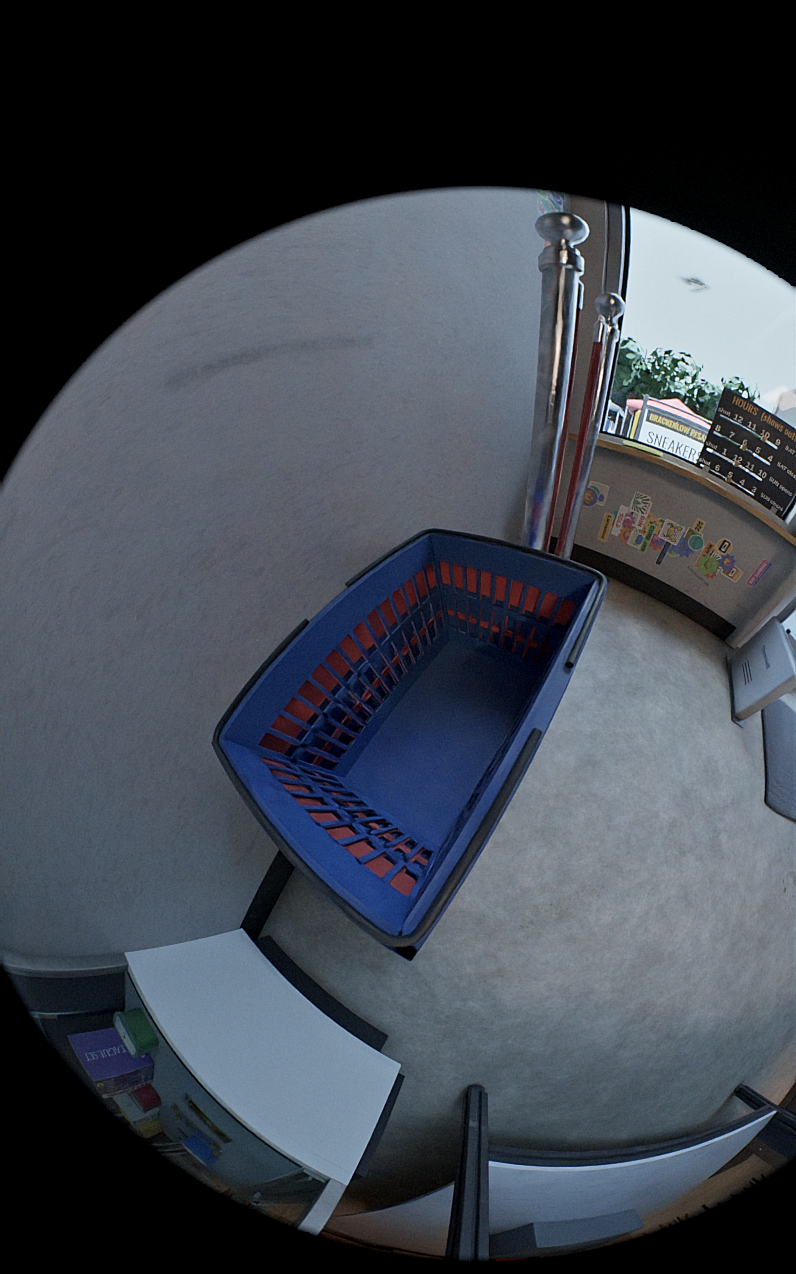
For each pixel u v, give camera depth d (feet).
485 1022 1.043
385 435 0.647
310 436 0.426
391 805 1.182
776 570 1.380
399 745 1.320
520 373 0.763
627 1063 0.685
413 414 0.645
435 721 1.378
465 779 1.239
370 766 1.270
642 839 1.625
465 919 1.437
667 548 2.209
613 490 1.996
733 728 2.005
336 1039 0.662
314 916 1.377
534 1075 0.748
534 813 1.763
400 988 1.167
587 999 1.086
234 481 0.338
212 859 0.787
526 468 1.736
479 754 1.294
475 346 0.434
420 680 1.497
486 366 0.596
